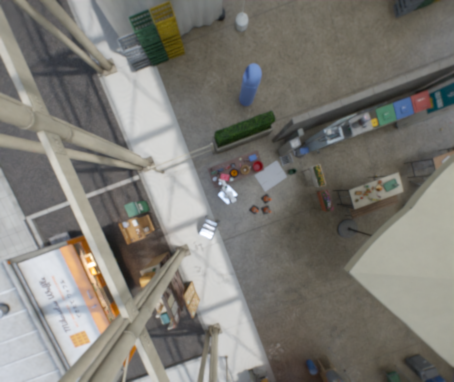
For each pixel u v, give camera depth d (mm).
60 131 1916
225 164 3750
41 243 4451
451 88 3255
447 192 2224
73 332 2664
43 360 2588
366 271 2295
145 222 4226
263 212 4555
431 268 2122
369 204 4183
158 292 2629
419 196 2305
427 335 2459
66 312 2630
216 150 4201
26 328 2534
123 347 1698
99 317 2648
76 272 2572
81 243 3713
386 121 3509
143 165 4051
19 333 2539
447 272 2071
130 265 4657
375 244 2349
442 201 2216
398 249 2263
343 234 4590
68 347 2687
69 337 2671
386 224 2403
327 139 3397
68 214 4497
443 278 2067
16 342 2552
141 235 3701
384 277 2257
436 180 2283
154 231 4216
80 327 2658
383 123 3511
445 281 2081
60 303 2614
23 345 2559
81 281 2587
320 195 4008
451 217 2154
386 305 2439
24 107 1614
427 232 2194
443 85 3341
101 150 2615
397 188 3871
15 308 2501
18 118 1528
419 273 2140
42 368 2600
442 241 2137
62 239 4198
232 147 4260
